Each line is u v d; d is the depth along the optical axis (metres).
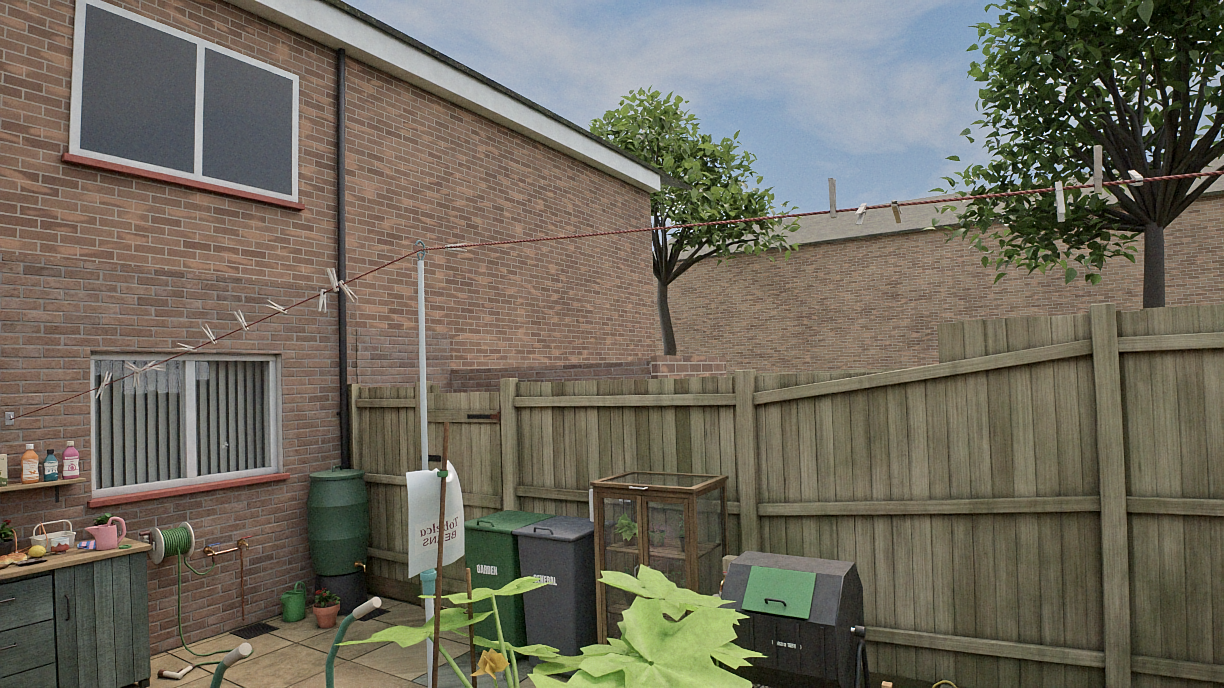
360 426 5.952
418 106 6.878
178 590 4.407
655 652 1.120
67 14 4.190
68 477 4.013
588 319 9.454
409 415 5.614
